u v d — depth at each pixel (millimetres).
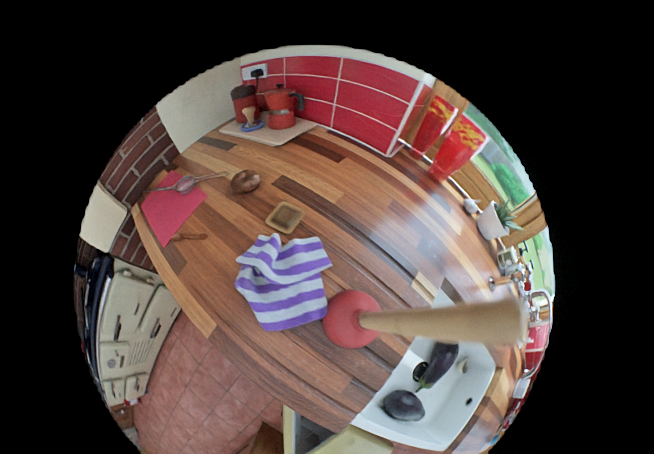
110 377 345
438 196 363
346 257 312
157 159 286
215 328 272
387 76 115
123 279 415
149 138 172
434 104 174
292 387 262
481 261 336
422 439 289
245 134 351
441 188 373
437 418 430
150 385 941
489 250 350
